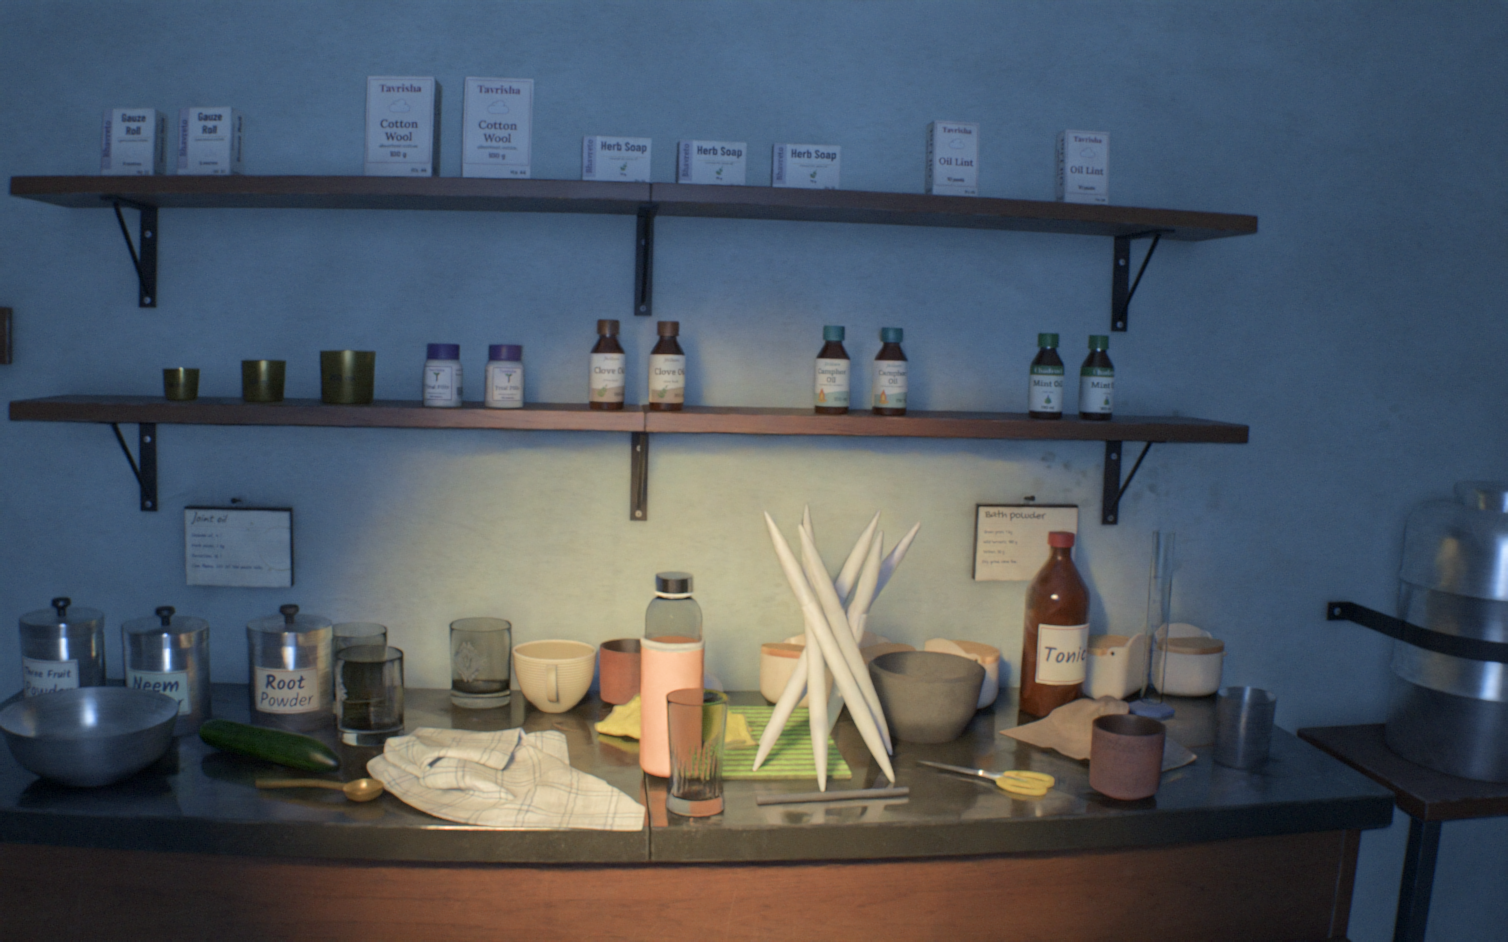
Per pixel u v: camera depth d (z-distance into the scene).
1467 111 1.790
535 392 1.678
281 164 1.616
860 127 1.694
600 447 1.694
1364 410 1.810
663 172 1.671
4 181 1.575
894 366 1.563
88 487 1.623
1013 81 1.711
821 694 1.376
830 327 1.557
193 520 1.626
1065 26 1.712
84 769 1.199
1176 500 1.787
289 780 1.269
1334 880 1.356
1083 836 1.281
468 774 1.296
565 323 1.675
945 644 1.663
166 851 1.181
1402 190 1.788
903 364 1.567
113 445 1.622
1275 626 1.824
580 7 1.640
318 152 1.620
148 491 1.627
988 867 1.306
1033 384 1.595
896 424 1.550
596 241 1.670
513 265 1.661
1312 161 1.768
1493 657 1.554
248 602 1.659
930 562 1.756
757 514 1.724
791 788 1.352
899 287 1.718
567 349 1.678
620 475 1.700
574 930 1.264
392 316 1.649
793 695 1.405
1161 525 1.788
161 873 1.213
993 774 1.390
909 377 1.731
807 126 1.686
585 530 1.701
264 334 1.633
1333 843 1.351
